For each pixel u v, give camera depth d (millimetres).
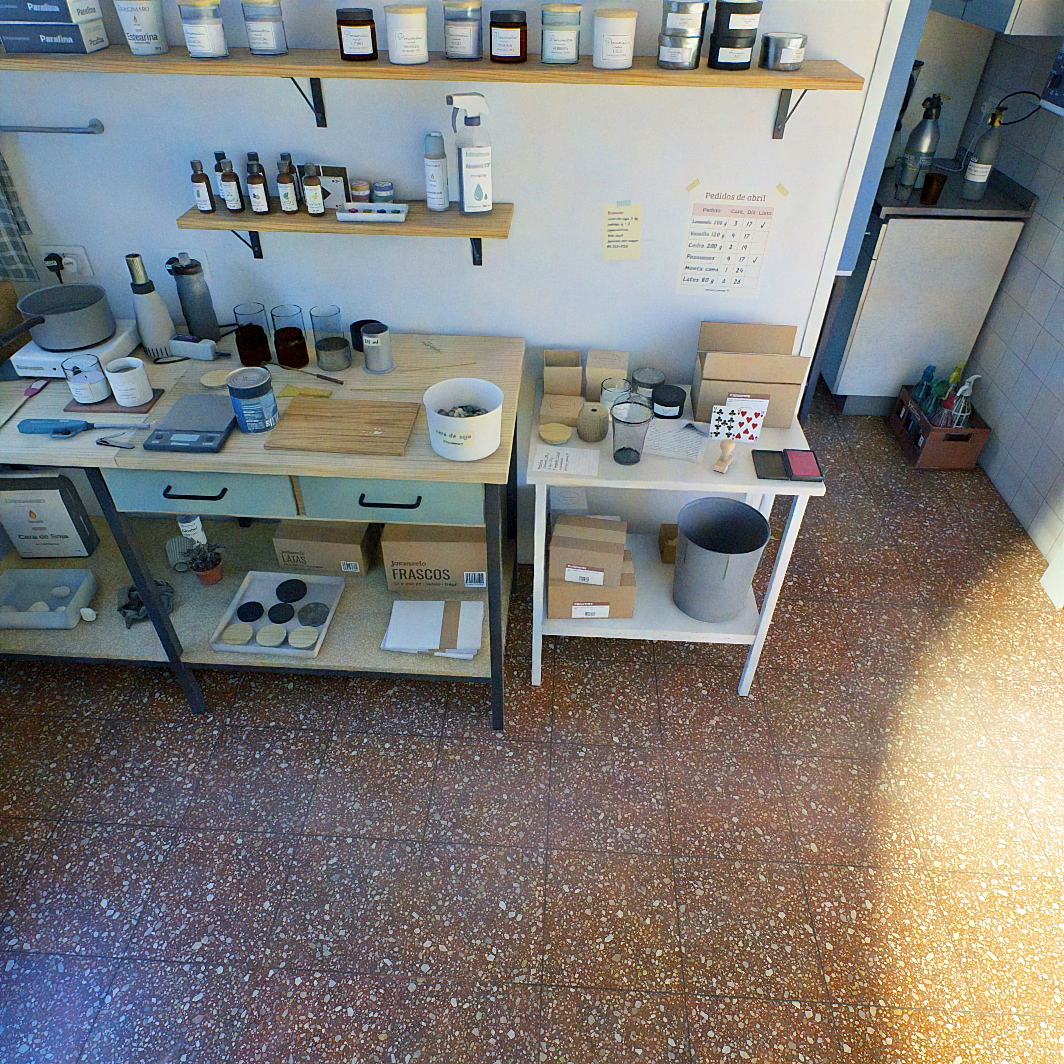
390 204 1713
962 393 3069
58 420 1613
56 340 1727
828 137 1664
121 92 1682
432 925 1718
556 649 2352
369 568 2271
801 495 1745
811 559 2688
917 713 2183
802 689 2244
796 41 1430
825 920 1736
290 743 2081
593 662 2314
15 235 1849
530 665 2302
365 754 2057
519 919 1730
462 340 1968
